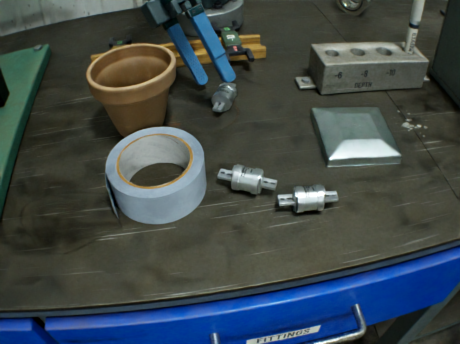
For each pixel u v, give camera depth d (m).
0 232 0.424
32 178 0.486
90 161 0.505
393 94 0.600
